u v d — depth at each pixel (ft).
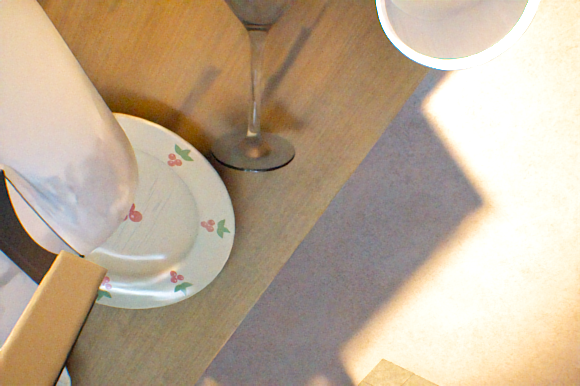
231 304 1.914
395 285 5.552
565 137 4.796
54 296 0.168
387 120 1.598
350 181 5.075
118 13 1.502
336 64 1.535
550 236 5.227
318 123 1.612
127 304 1.846
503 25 1.219
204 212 1.691
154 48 1.539
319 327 5.830
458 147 4.881
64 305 0.167
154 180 1.694
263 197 1.726
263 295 5.683
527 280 5.453
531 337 5.757
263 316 5.801
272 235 1.785
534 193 5.041
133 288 1.827
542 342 5.779
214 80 1.571
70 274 0.176
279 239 1.790
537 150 4.859
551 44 4.461
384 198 5.134
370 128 1.611
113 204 0.843
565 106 4.677
